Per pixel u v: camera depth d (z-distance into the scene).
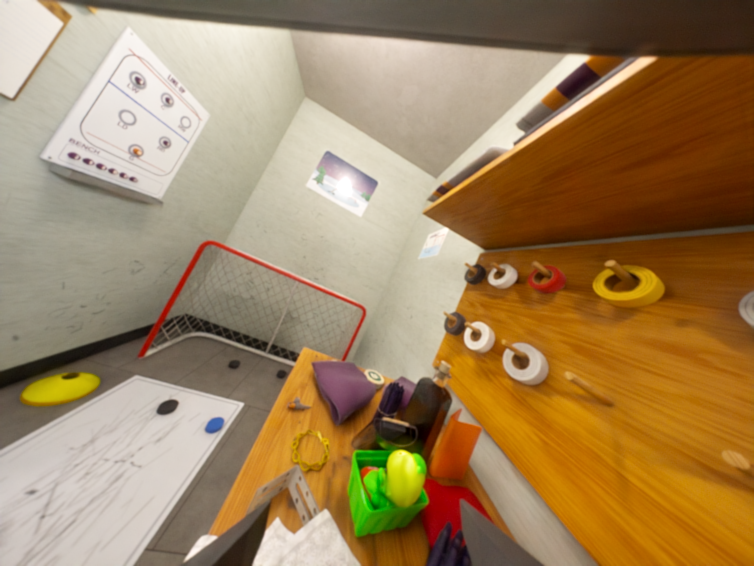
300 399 0.407
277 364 1.676
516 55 0.920
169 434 0.875
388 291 1.821
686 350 0.252
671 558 0.205
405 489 0.241
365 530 0.239
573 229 0.422
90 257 0.853
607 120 0.224
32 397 0.774
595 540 0.251
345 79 1.447
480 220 0.561
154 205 1.002
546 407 0.356
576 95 0.292
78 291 0.869
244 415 1.119
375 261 1.962
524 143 0.299
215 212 1.415
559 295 0.422
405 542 0.256
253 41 1.095
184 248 1.304
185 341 1.452
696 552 0.196
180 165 1.021
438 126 1.471
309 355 0.586
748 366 0.213
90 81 0.637
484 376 0.499
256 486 0.242
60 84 0.592
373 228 1.953
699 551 0.195
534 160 0.311
